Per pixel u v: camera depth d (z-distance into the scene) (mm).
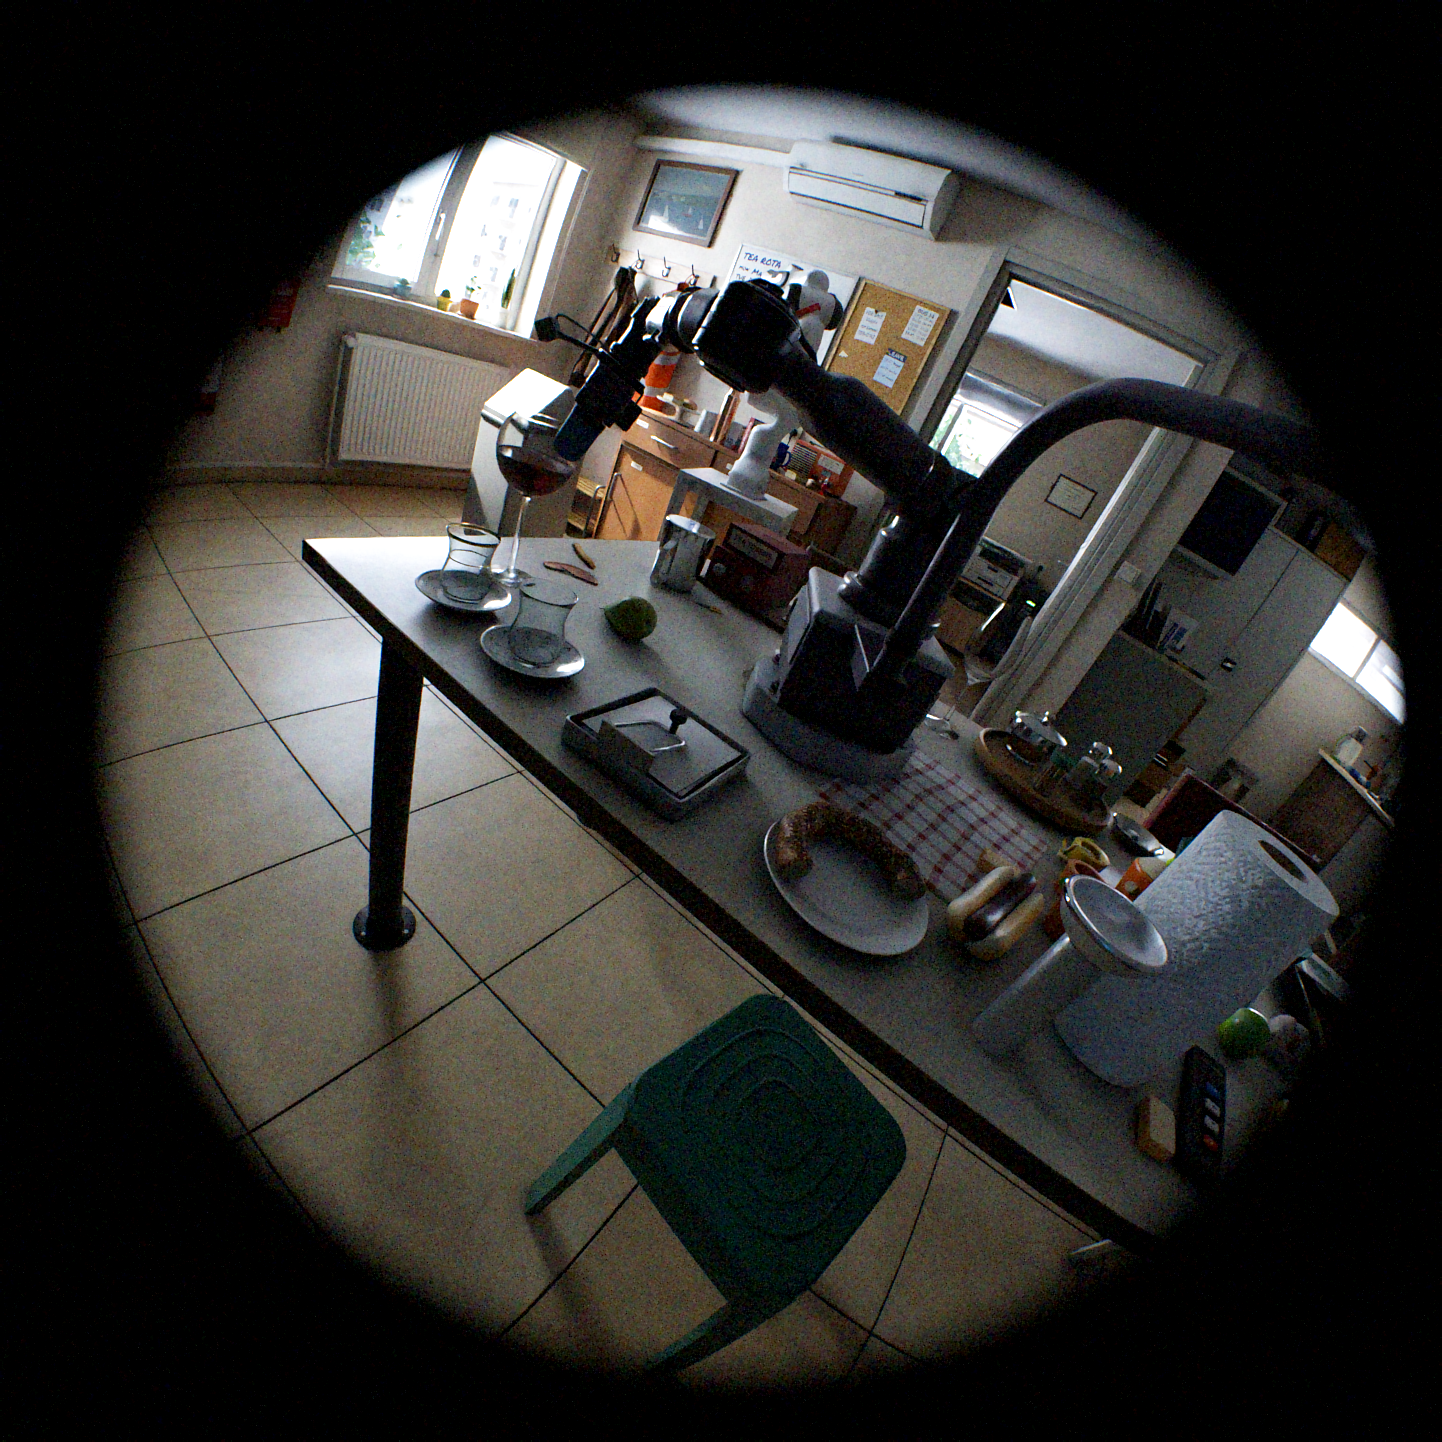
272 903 987
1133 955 380
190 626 1461
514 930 1173
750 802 576
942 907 560
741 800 573
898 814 674
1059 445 4331
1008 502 4646
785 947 438
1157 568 2196
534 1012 1048
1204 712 3933
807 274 1778
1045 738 882
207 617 1524
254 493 2279
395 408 2623
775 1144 606
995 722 2689
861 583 659
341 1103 785
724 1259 509
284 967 907
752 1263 495
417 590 658
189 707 1244
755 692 707
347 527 2358
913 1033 416
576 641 711
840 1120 657
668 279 2893
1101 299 2013
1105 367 3611
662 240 2862
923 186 2033
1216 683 3845
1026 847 736
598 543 1064
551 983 1111
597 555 1006
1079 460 4288
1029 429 386
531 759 516
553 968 1140
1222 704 3856
